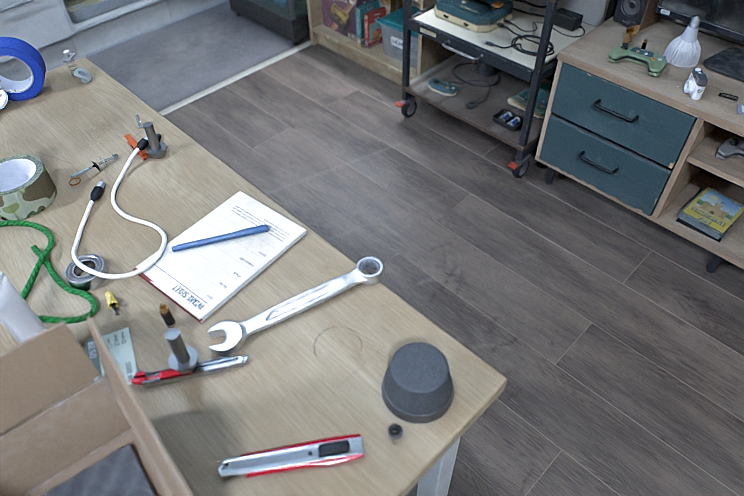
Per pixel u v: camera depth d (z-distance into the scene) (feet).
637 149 5.405
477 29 6.296
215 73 8.543
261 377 2.302
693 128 4.937
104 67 8.742
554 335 5.278
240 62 8.749
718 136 5.340
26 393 1.755
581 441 4.583
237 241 2.785
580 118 5.681
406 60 6.977
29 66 3.592
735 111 4.742
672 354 5.114
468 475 4.417
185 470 2.047
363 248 6.065
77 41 8.743
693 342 5.195
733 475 4.365
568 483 4.358
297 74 8.476
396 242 6.115
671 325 5.327
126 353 2.383
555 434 4.628
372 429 2.144
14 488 1.927
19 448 1.835
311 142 7.336
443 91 7.066
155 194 3.068
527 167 6.767
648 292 5.597
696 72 4.858
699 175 6.140
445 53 7.830
